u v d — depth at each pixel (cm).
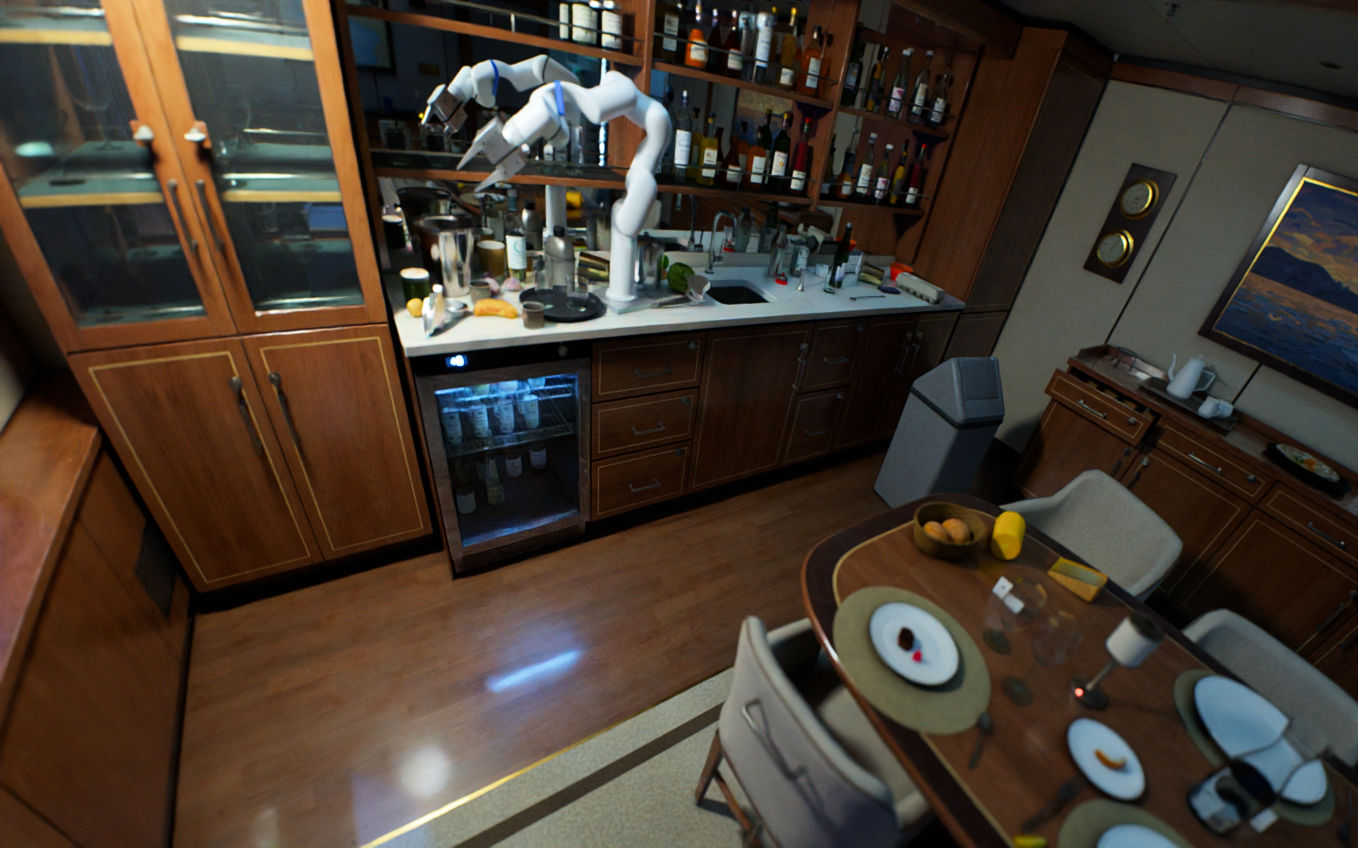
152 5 96.9
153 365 128.8
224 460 150.2
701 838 151.0
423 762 152.3
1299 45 159.9
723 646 204.3
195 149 112.8
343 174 131.6
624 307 190.6
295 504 169.1
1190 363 246.0
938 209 301.5
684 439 231.9
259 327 138.5
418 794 145.6
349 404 162.7
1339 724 120.3
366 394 164.1
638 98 164.8
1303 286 217.8
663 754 167.9
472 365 161.8
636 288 199.6
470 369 163.0
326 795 140.4
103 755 103.6
